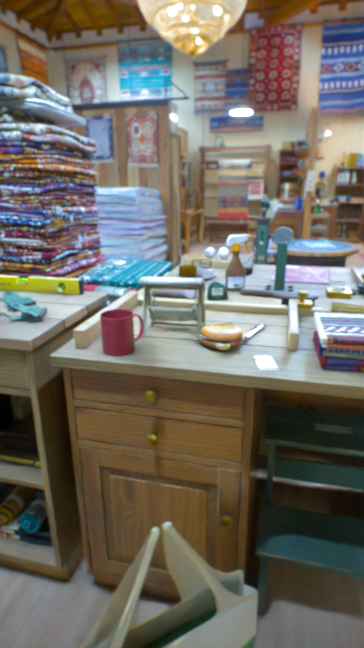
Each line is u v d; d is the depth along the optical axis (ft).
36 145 6.264
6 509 4.325
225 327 3.403
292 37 25.458
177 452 3.351
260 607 3.920
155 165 17.995
